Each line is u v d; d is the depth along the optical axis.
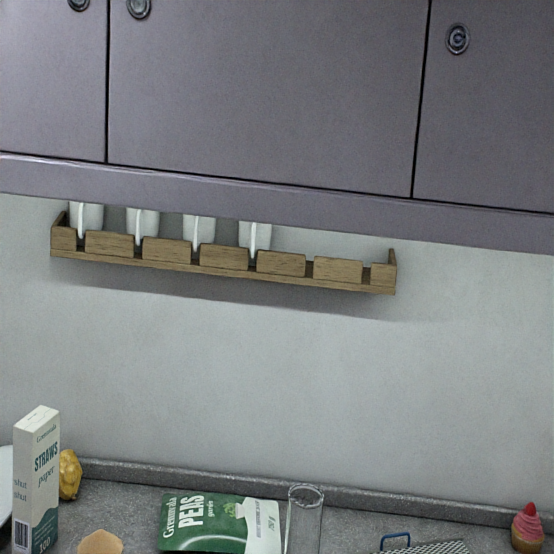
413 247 2.014
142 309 2.065
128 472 2.134
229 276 1.946
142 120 1.633
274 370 2.086
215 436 2.125
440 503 2.126
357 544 2.031
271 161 1.641
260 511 2.006
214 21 1.593
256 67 1.607
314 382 2.089
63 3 1.595
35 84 1.626
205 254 1.937
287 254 1.932
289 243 2.021
